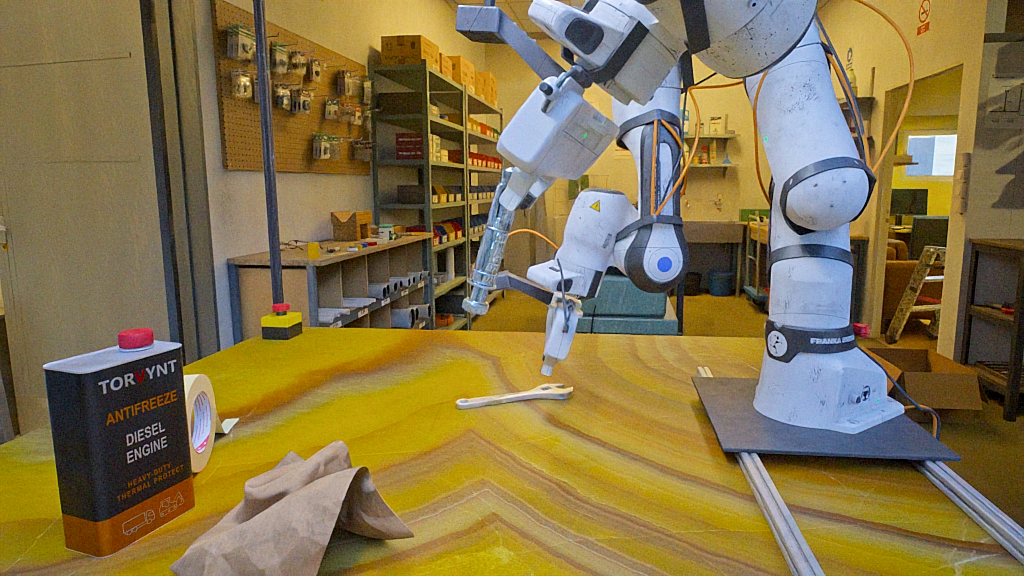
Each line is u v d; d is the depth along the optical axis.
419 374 1.154
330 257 2.494
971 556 0.585
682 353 1.297
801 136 0.783
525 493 0.707
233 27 2.390
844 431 0.816
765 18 0.406
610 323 2.156
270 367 1.200
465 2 5.705
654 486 0.723
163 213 2.385
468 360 1.247
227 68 2.422
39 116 2.467
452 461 0.789
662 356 1.274
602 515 0.659
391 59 3.847
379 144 3.994
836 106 0.801
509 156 0.467
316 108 3.126
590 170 6.945
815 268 0.825
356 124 3.595
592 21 0.470
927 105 5.584
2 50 2.475
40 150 2.491
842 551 0.594
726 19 0.403
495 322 5.224
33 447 0.832
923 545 0.604
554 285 0.919
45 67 2.423
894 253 4.766
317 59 3.058
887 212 4.553
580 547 0.601
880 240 4.564
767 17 0.406
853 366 0.841
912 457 0.747
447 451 0.819
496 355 1.284
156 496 0.630
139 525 0.614
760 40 0.418
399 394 1.044
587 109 0.487
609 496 0.700
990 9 3.194
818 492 0.708
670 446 0.834
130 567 0.570
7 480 0.739
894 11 4.295
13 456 0.805
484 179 6.668
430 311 3.835
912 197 6.373
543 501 0.689
